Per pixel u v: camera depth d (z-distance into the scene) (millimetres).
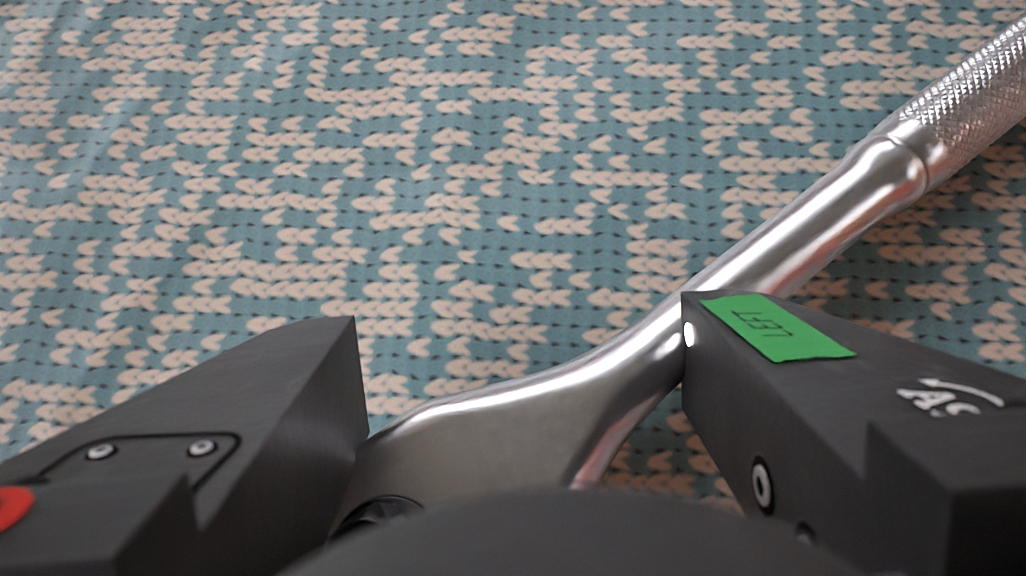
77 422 159
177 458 81
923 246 162
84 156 183
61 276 172
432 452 126
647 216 168
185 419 92
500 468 125
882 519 64
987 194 166
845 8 185
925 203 166
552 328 161
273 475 86
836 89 178
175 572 61
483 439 127
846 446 74
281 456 89
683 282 163
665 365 135
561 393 132
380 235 170
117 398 161
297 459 95
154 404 98
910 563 60
